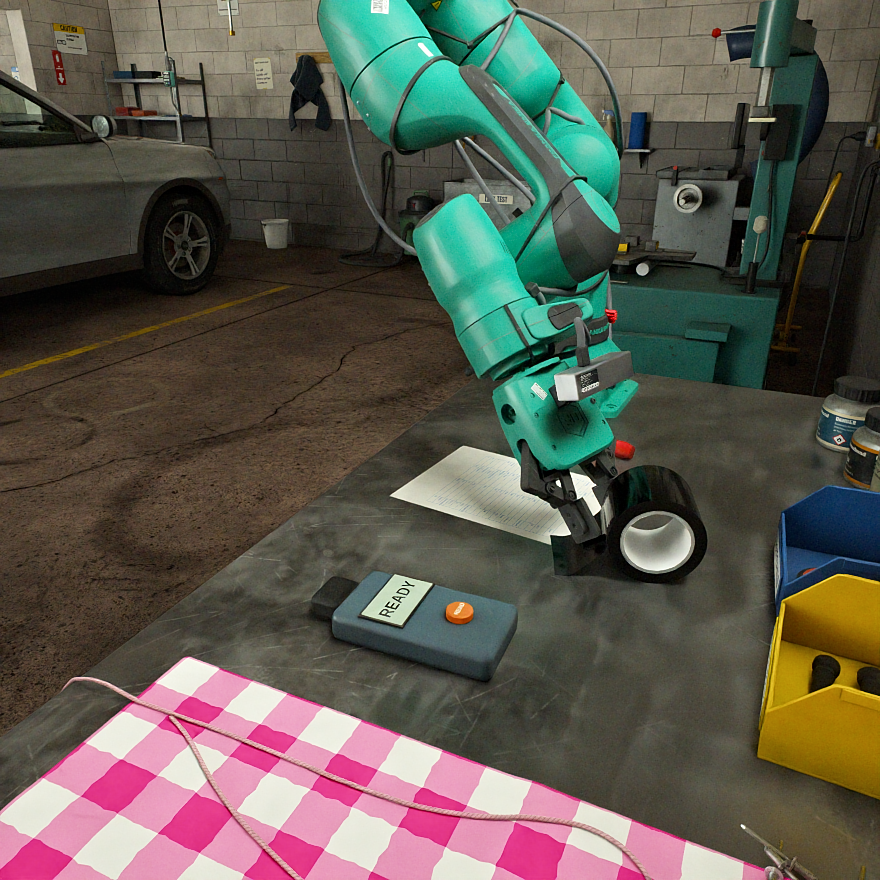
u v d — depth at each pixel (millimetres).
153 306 5334
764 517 814
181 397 3626
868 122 5206
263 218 7988
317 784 485
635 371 3155
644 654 605
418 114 792
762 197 3097
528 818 459
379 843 446
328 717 538
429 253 743
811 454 968
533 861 436
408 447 979
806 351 4409
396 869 431
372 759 504
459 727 531
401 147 843
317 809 468
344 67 814
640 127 6017
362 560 729
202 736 522
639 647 613
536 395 717
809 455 965
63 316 5045
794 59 2891
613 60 6057
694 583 698
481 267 724
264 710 544
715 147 5972
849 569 602
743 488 877
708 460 948
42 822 458
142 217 5105
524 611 656
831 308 2284
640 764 503
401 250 6753
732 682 576
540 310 724
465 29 919
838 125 5591
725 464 938
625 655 603
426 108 788
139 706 548
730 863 437
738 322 3065
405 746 514
